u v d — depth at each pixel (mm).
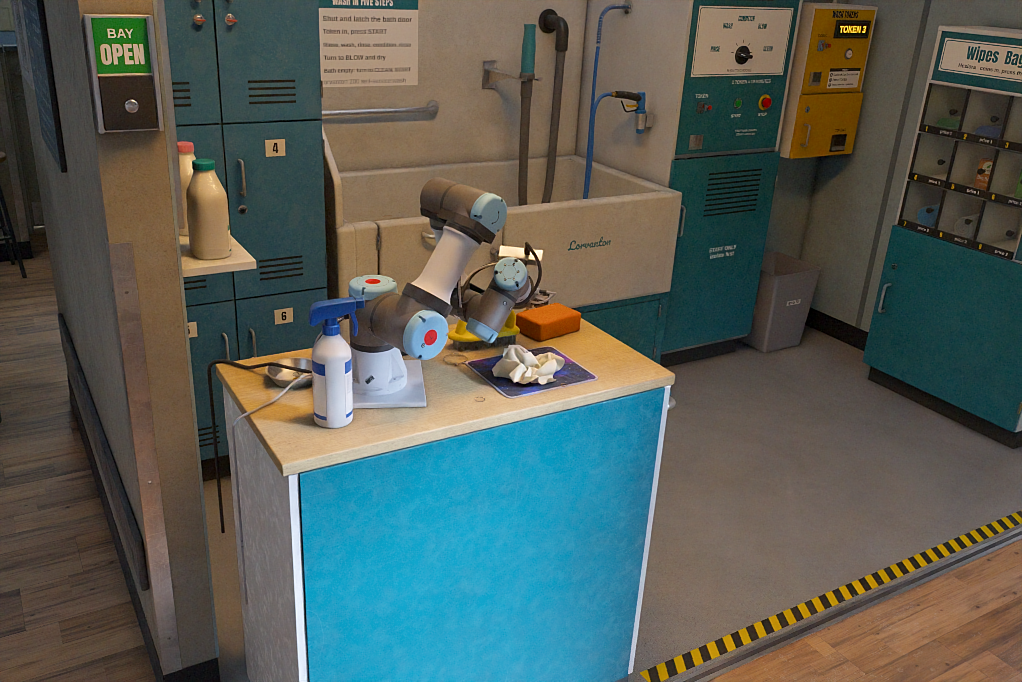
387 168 3713
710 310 4027
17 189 4900
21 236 4994
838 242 4435
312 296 2963
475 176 3893
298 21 2625
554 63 3940
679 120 3567
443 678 1859
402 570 1696
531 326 2014
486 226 1607
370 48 3500
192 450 1947
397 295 1651
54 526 2788
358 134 3602
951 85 3493
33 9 2131
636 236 3539
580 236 3398
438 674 1848
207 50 2528
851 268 4393
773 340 4314
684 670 2351
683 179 3666
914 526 3022
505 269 1705
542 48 3883
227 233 1864
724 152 3751
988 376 3533
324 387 1571
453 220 1610
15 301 4460
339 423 1603
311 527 1555
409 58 3595
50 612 2435
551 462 1793
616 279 3567
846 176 4333
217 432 2964
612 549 1985
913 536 2967
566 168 4111
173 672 2125
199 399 2892
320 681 1692
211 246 1851
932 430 3670
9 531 2754
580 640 2043
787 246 4571
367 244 2959
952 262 3587
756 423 3651
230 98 2606
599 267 3500
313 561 1584
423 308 1586
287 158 2754
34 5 2092
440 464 1650
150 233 1738
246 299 2851
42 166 2914
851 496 3176
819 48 3870
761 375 4085
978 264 3495
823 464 3373
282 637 1735
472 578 1798
